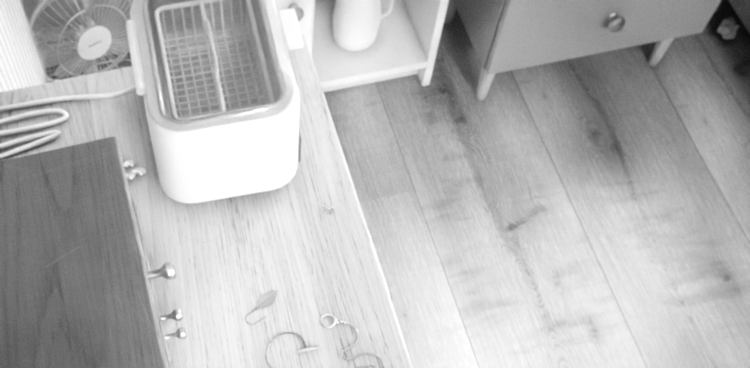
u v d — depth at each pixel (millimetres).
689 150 1884
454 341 1719
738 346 1679
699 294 1732
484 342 1714
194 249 759
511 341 1712
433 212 1853
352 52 1958
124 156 808
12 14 1304
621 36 1809
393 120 1966
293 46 707
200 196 758
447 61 2032
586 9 1716
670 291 1739
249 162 726
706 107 1931
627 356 1684
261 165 733
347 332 715
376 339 711
